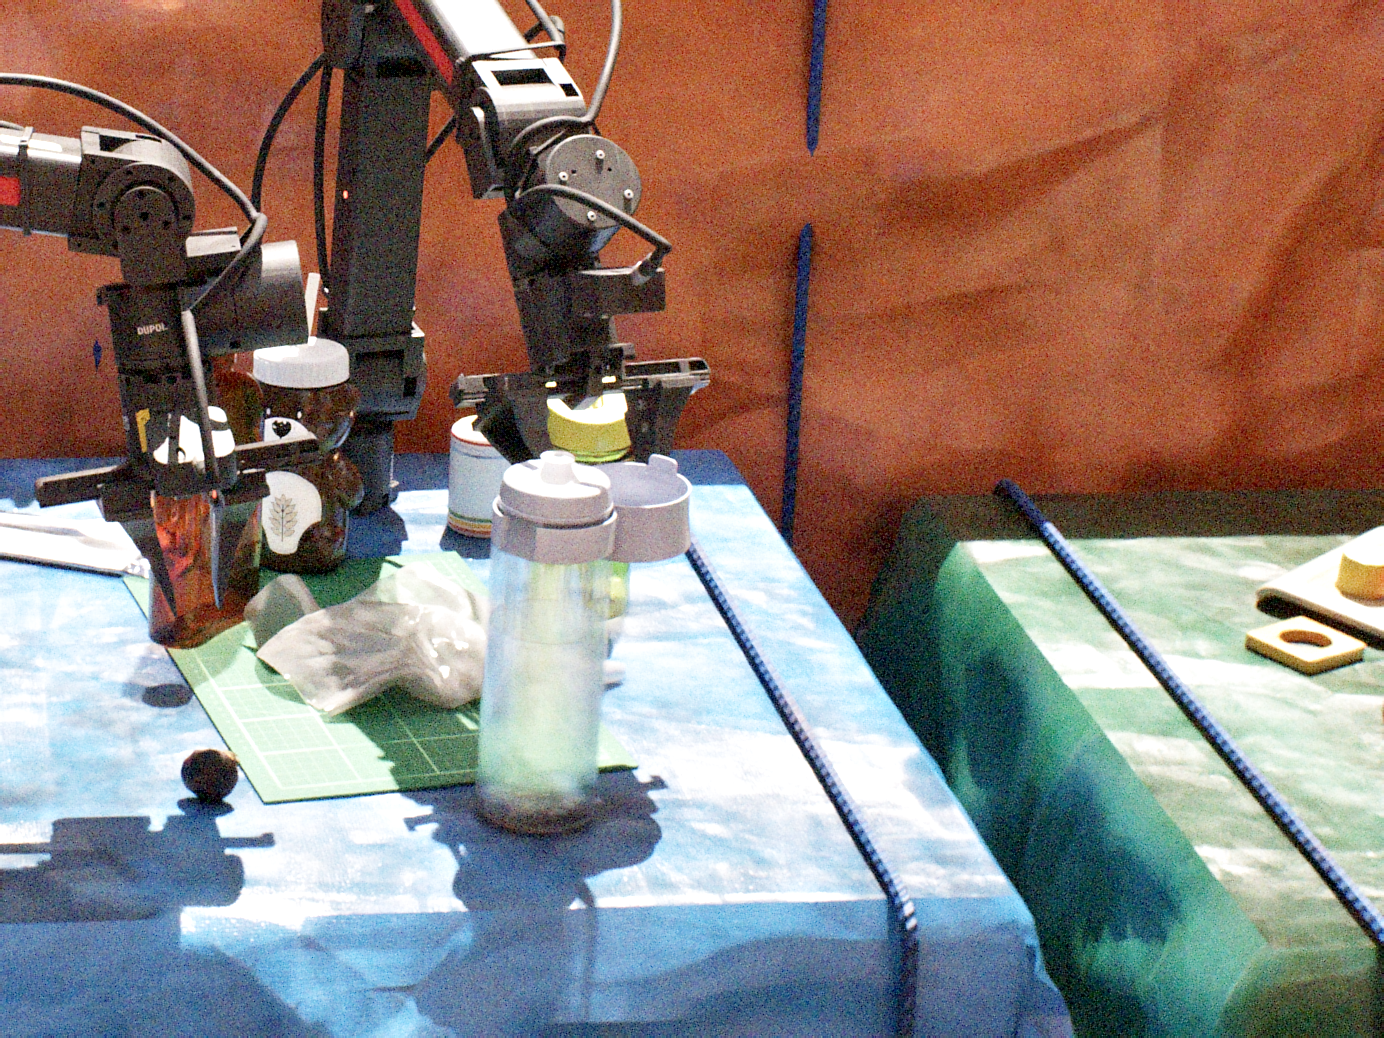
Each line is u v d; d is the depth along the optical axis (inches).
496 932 86.21
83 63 112.65
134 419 89.43
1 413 115.69
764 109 117.06
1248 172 119.72
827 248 118.34
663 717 96.76
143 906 85.99
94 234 88.11
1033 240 119.52
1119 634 106.98
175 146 90.31
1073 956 99.31
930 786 93.35
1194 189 119.81
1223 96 119.15
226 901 86.36
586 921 86.55
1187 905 93.03
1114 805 98.22
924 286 119.12
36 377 115.43
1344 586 108.65
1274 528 115.14
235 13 113.50
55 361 115.34
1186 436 121.20
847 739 95.87
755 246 117.85
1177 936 92.94
